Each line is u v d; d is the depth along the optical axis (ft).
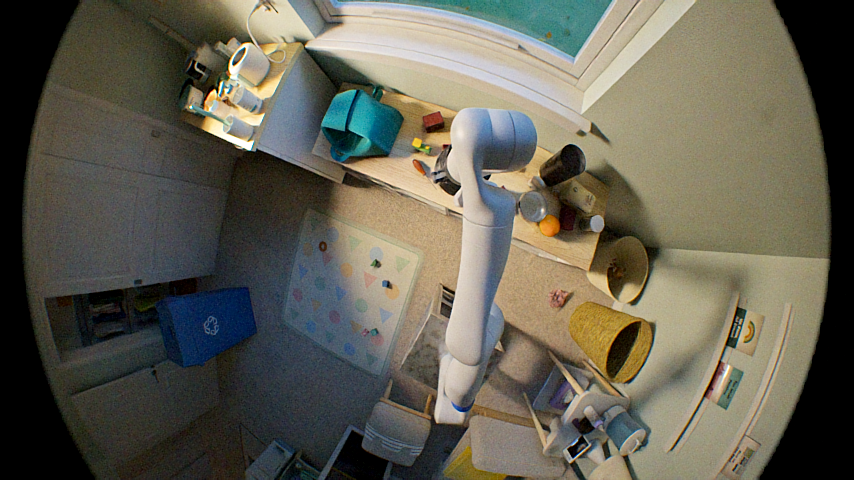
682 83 0.700
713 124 0.679
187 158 3.812
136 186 2.379
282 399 5.309
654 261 3.363
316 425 5.151
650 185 1.929
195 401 4.374
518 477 3.347
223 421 5.841
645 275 3.319
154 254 3.233
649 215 2.536
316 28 2.005
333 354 5.056
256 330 5.344
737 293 1.039
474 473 3.111
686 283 2.319
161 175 3.133
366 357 4.948
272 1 1.418
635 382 2.656
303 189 5.256
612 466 1.682
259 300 5.407
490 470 2.603
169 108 2.685
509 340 4.593
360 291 4.988
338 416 5.058
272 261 5.349
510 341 4.590
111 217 1.753
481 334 1.027
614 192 2.673
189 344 2.979
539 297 4.538
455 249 4.784
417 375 2.901
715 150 0.805
